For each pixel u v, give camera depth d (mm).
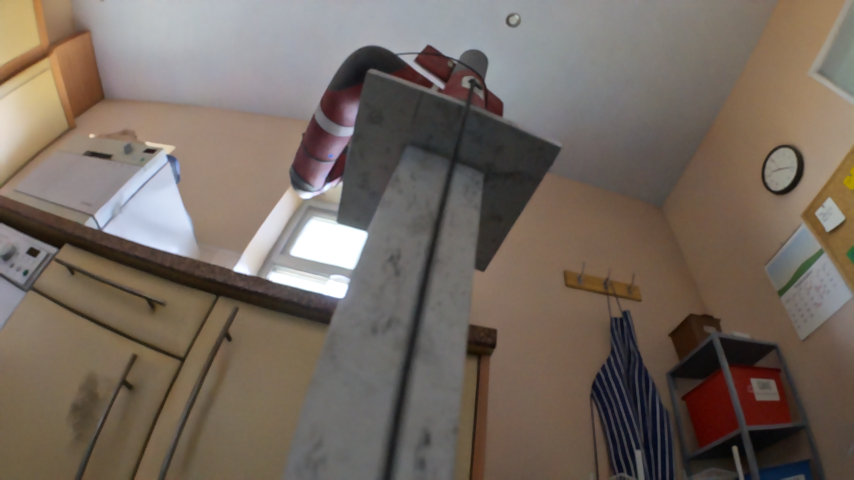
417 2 1647
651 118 2041
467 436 526
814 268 1161
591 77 1902
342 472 178
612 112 2043
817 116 1192
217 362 481
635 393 1277
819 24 1117
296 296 578
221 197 1510
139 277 521
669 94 1915
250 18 1639
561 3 1620
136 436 352
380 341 245
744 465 1194
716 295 1770
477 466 496
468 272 323
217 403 439
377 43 1810
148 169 815
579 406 1266
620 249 2000
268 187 1640
